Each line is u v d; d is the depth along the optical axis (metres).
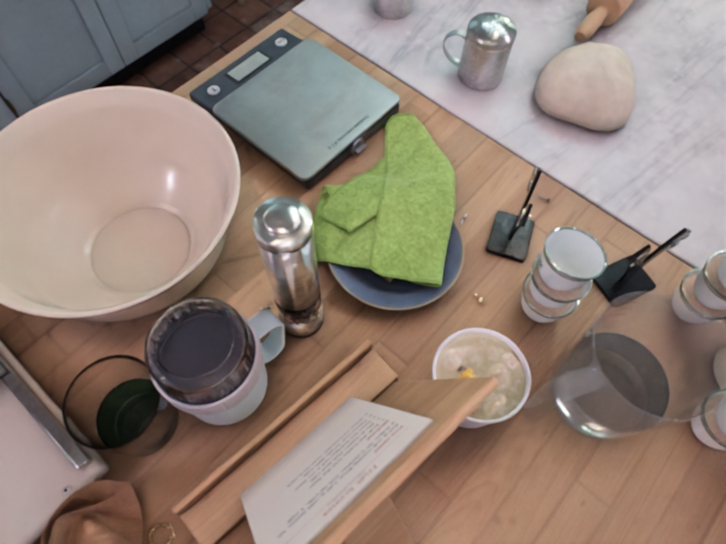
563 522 0.539
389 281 0.646
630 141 0.765
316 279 0.528
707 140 0.767
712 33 0.869
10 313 0.635
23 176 0.610
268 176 0.729
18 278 0.564
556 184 0.729
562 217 0.705
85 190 0.668
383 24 0.870
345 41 0.851
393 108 0.760
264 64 0.796
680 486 0.556
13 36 1.569
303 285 0.509
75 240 0.655
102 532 0.491
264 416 0.584
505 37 0.732
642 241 0.690
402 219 0.668
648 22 0.879
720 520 0.542
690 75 0.825
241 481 0.540
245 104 0.748
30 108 1.736
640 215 0.708
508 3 0.897
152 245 0.667
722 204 0.717
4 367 0.562
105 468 0.533
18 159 0.601
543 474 0.560
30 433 0.544
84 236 0.664
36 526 0.506
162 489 0.549
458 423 0.365
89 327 0.628
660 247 0.596
